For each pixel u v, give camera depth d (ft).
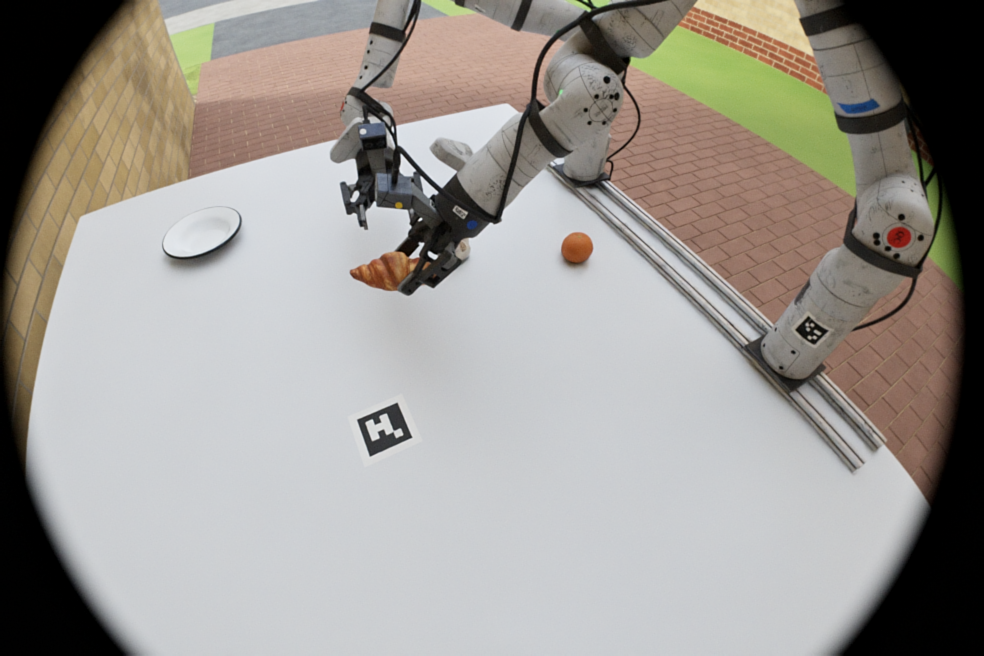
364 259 2.778
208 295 2.570
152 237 2.968
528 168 1.571
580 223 3.035
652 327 2.409
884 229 1.390
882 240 1.417
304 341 2.338
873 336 5.739
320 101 10.886
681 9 1.221
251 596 1.522
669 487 1.819
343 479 1.843
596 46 1.359
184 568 1.569
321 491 1.806
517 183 1.621
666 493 1.802
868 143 1.395
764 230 7.327
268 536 1.675
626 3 1.213
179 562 1.583
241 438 1.957
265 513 1.736
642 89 11.511
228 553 1.621
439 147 1.588
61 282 2.672
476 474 1.863
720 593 1.532
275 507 1.754
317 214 3.104
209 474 1.836
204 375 2.185
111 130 5.070
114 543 1.602
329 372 2.206
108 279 2.679
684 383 2.166
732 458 1.898
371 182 2.245
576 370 2.219
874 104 1.216
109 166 4.809
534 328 2.402
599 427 2.009
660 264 2.677
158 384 2.141
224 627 1.441
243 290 2.596
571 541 1.681
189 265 2.755
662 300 2.547
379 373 2.203
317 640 1.437
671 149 9.179
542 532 1.705
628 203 3.087
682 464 1.886
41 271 2.949
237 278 2.667
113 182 4.839
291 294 2.572
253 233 2.968
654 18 1.231
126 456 1.870
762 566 1.587
